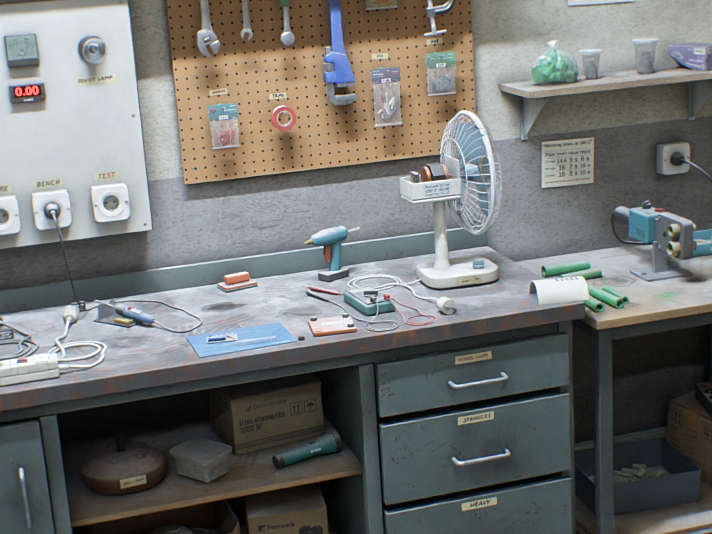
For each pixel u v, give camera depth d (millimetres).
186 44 3136
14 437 2647
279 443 3142
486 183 3161
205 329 2932
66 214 3025
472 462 2938
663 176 3642
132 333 2937
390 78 3266
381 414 2882
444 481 2971
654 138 3604
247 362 2745
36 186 3027
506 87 3378
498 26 3387
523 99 3451
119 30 2997
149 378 2689
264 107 3231
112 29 2992
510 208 3526
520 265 3287
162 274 3246
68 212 3025
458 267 3174
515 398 3298
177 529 3256
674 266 3381
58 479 2717
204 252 3301
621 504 3345
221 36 3156
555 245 3594
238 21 3159
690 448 3559
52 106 2994
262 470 3008
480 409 2954
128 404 3287
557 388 3037
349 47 3258
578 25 3454
